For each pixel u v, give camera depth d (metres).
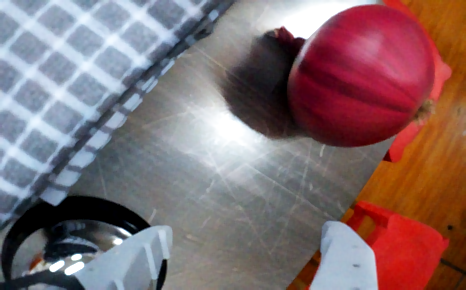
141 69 0.094
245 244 0.184
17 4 0.072
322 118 0.129
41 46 0.078
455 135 1.384
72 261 0.109
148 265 0.087
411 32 0.116
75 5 0.081
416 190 1.327
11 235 0.128
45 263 0.106
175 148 0.160
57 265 0.107
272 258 0.193
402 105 0.121
